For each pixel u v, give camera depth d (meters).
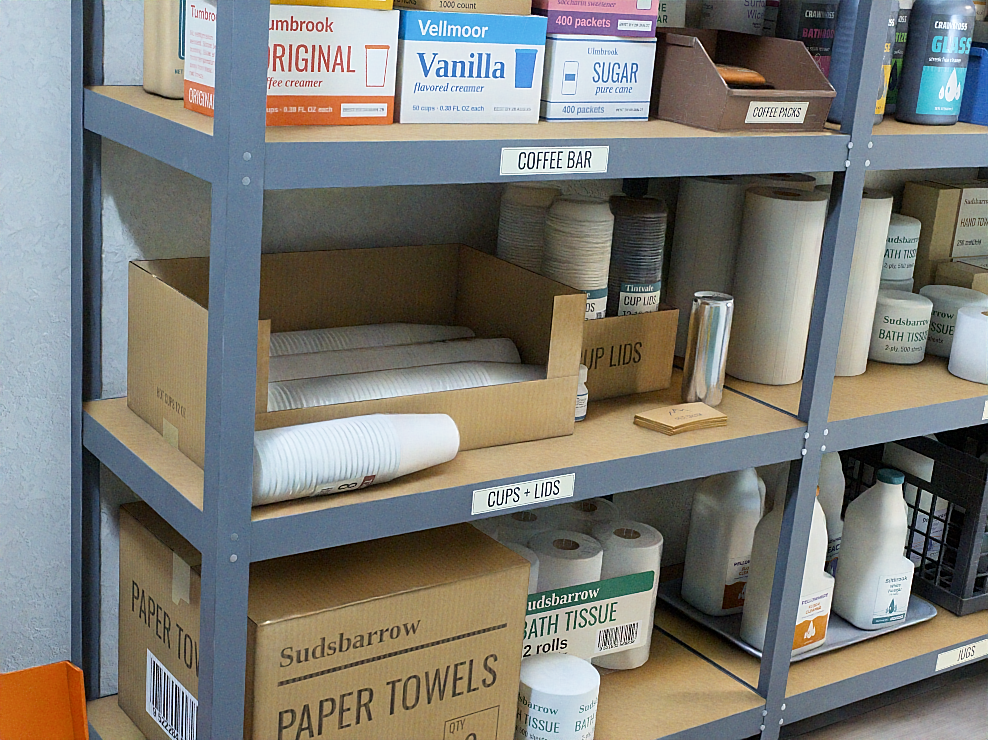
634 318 2.051
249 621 1.629
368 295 2.016
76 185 1.769
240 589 1.557
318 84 1.568
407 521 1.662
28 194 1.765
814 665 2.270
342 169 1.487
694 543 2.404
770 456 1.988
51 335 1.831
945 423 2.195
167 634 1.821
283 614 1.644
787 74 1.956
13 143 1.738
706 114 1.829
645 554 2.154
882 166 1.953
